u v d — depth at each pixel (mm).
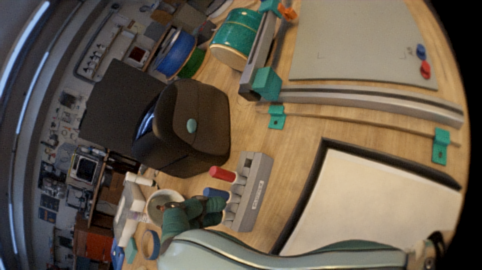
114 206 3034
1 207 1218
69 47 1882
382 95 105
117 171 2480
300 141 217
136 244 517
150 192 555
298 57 236
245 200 220
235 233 248
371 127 134
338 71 171
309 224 154
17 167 1633
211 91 358
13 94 1199
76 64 2218
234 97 374
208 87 361
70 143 2459
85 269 2225
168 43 585
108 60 2561
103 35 2400
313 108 202
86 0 1705
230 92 392
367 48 130
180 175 385
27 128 1688
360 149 125
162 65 548
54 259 2290
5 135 1252
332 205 140
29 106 1657
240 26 270
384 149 114
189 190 387
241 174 242
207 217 121
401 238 56
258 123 294
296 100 219
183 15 2424
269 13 238
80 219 2356
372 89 117
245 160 247
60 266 2430
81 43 2235
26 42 997
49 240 2187
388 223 77
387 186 93
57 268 1937
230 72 422
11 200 1559
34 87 1650
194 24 2552
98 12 2125
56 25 1457
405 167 80
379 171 106
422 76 55
